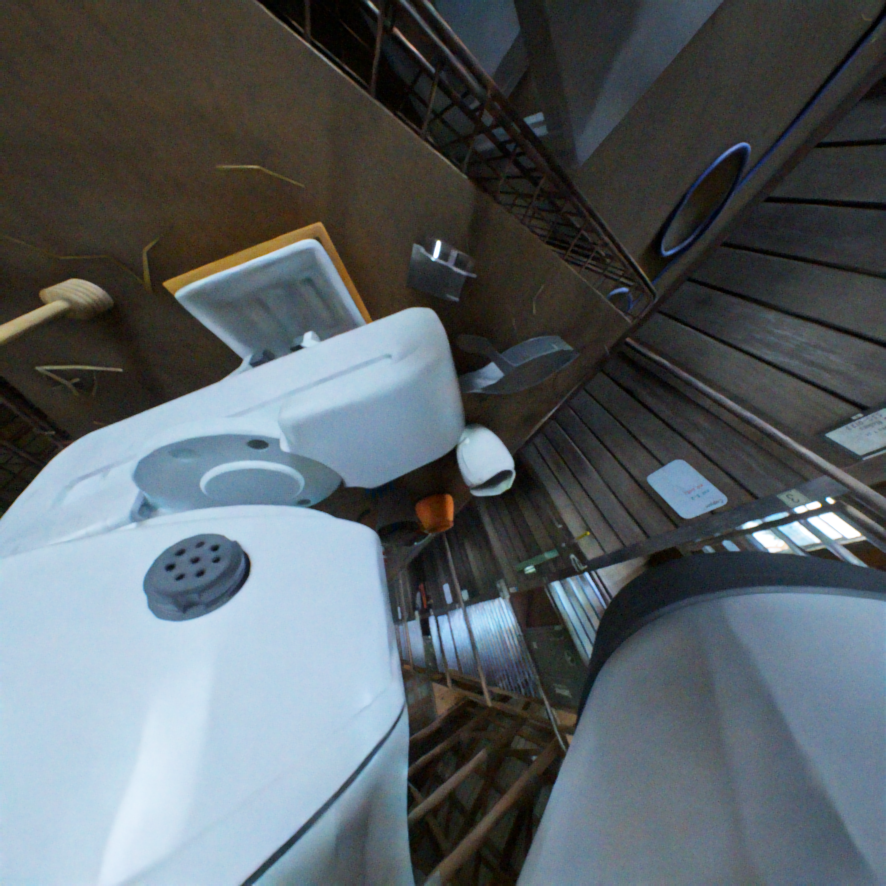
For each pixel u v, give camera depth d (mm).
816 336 828
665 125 699
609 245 256
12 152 108
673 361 1217
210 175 133
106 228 135
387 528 462
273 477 81
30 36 91
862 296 749
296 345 132
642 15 187
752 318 971
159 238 144
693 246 1081
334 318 199
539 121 283
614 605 66
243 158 132
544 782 3020
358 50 459
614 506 1416
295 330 198
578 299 287
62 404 200
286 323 192
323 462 77
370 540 66
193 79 109
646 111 662
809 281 844
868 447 729
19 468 908
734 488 971
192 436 60
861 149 751
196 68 107
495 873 2728
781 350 900
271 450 74
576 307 296
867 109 741
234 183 138
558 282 261
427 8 119
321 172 146
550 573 1878
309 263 158
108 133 113
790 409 878
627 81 215
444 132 502
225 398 92
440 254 165
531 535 2093
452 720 5403
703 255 1114
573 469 1683
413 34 398
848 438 762
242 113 121
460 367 317
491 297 251
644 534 1267
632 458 1337
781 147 845
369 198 163
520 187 721
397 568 5565
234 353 214
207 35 102
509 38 382
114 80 103
